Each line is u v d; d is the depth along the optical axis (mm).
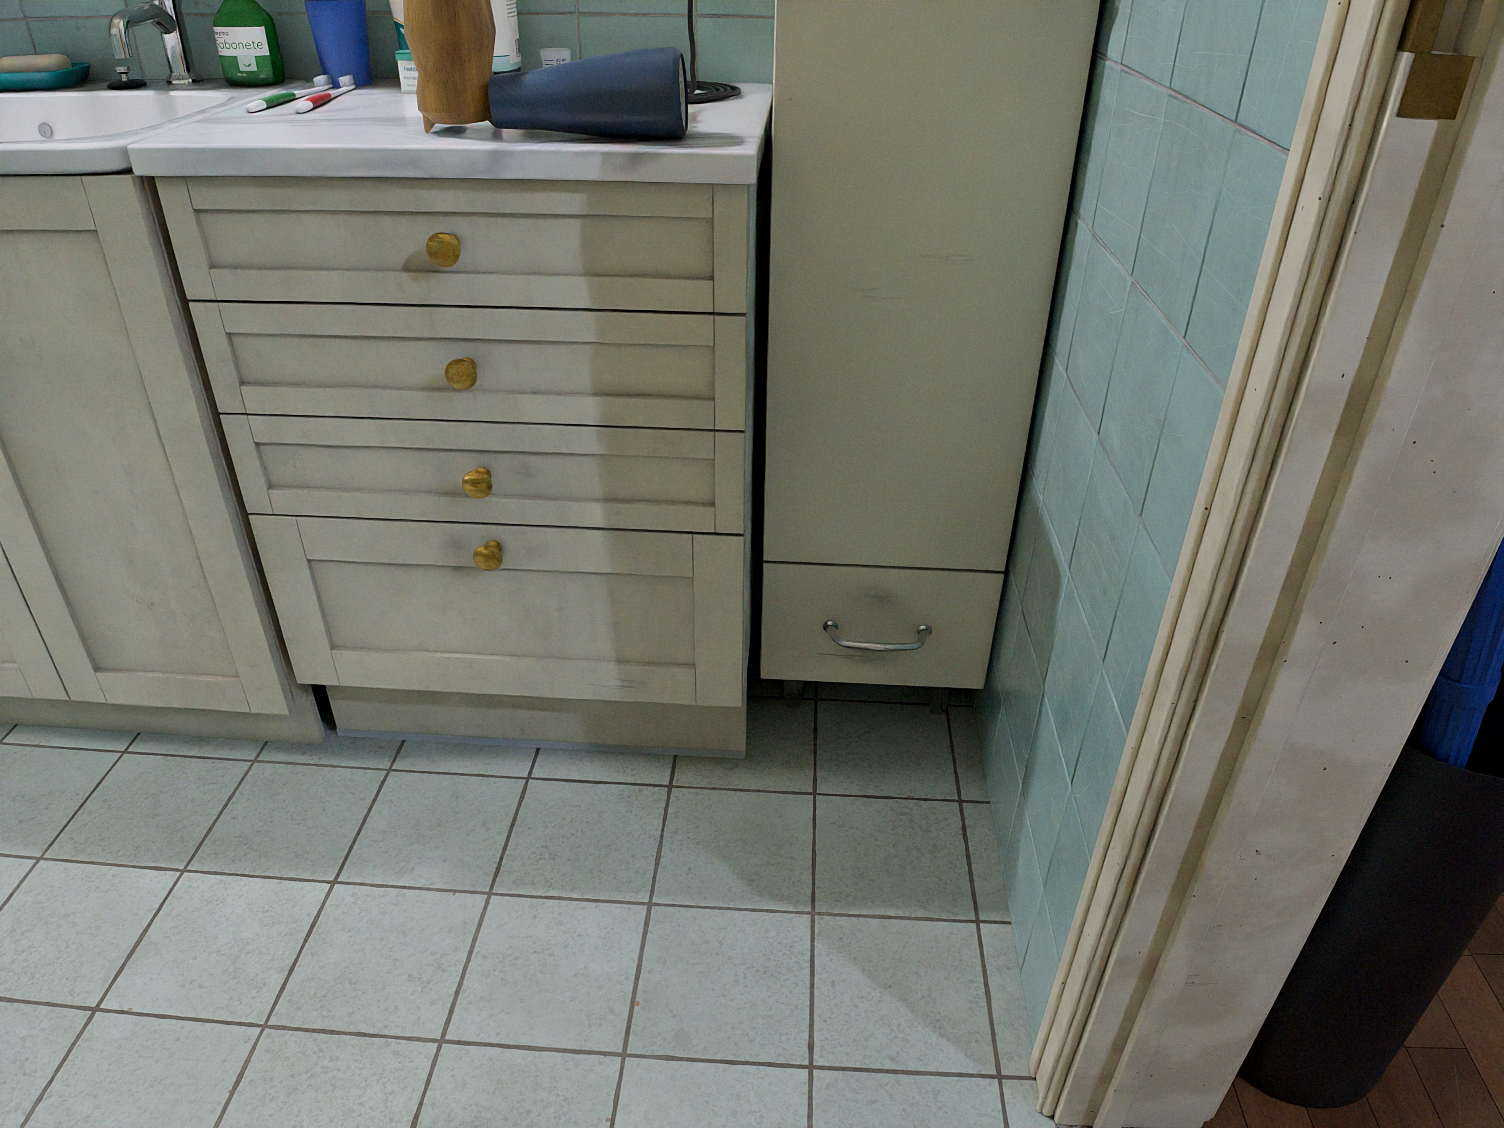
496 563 1184
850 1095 1041
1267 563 643
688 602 1247
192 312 1067
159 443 1157
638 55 933
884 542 1315
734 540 1185
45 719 1473
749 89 1263
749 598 1365
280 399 1118
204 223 1022
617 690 1320
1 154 965
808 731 1509
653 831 1341
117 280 1043
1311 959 937
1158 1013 885
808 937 1205
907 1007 1128
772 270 1131
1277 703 689
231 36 1241
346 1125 1002
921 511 1287
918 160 1058
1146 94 846
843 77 1019
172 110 1254
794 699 1540
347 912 1221
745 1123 1015
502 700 1427
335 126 1030
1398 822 825
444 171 955
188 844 1302
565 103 943
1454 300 533
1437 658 685
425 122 988
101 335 1087
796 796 1398
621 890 1259
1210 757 734
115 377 1114
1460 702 746
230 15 1230
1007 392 1194
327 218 1013
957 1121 1019
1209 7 710
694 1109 1026
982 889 1268
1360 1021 941
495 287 1036
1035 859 1120
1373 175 513
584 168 947
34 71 1269
